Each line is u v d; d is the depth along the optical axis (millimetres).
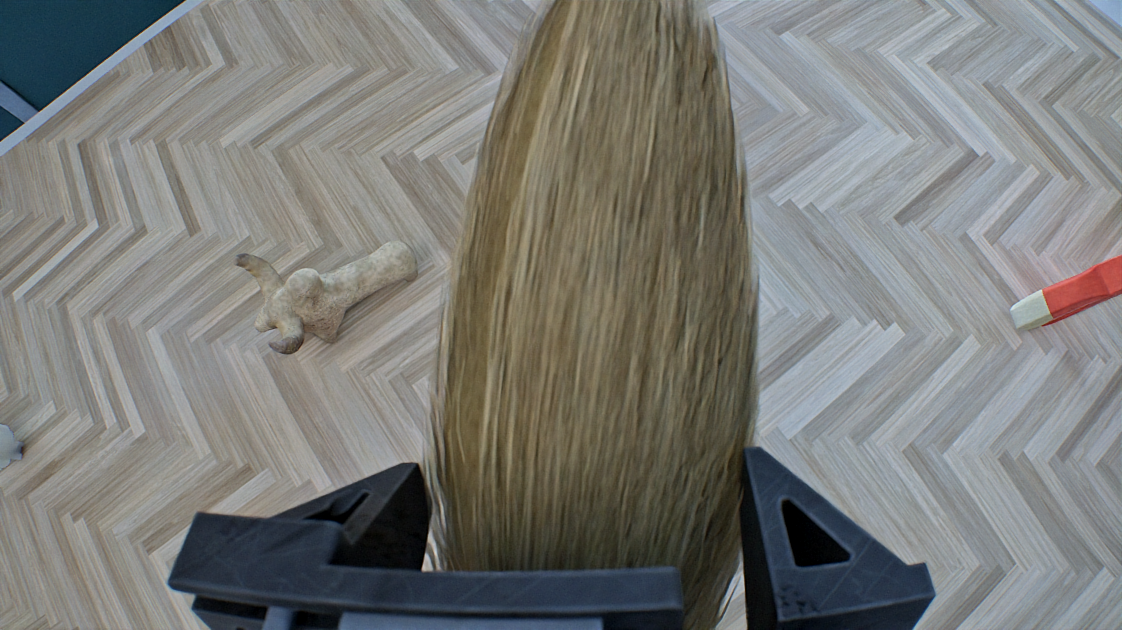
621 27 125
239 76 464
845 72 443
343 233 415
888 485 352
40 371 393
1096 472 344
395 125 439
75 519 358
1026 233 399
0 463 346
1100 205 404
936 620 324
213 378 387
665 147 126
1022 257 393
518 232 132
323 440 373
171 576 93
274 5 487
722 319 140
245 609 99
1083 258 391
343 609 90
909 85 439
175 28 490
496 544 131
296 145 439
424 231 413
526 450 130
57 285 415
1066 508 338
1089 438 351
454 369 144
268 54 469
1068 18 465
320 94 452
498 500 138
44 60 554
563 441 125
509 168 137
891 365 375
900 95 436
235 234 419
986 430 358
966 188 411
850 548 115
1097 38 458
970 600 326
